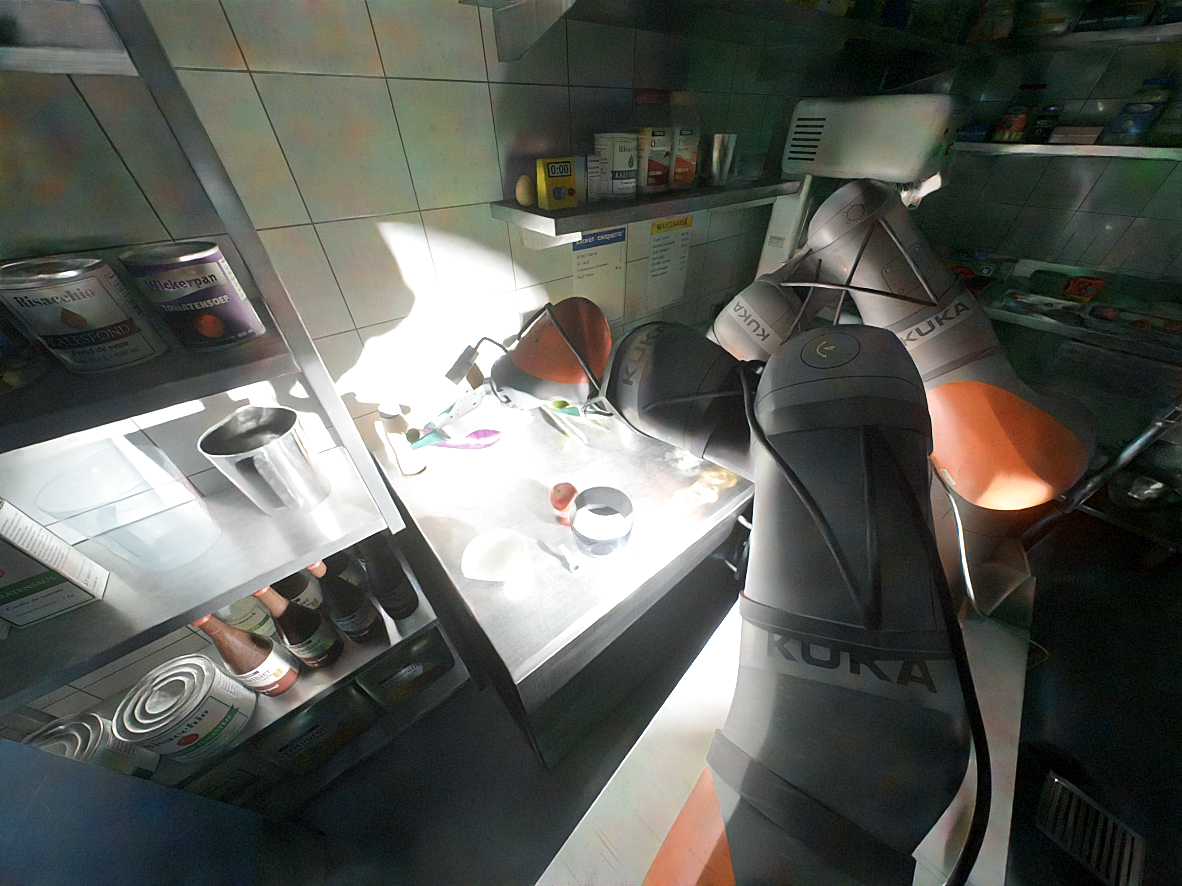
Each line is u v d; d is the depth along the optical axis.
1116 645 1.514
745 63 1.152
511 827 1.133
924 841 0.538
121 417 0.472
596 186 0.883
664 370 0.421
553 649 0.657
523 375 0.594
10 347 0.452
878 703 0.219
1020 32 1.674
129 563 0.663
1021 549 0.718
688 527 0.818
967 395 0.568
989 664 0.711
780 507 0.281
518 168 0.902
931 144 1.043
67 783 0.566
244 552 0.715
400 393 0.988
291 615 0.828
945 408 0.589
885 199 0.567
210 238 0.653
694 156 0.987
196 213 0.630
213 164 0.421
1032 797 1.178
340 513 0.785
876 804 0.202
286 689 0.893
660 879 0.233
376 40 0.661
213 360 0.529
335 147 0.694
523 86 0.828
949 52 1.353
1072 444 0.527
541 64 0.829
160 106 0.382
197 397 0.507
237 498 0.817
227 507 0.798
